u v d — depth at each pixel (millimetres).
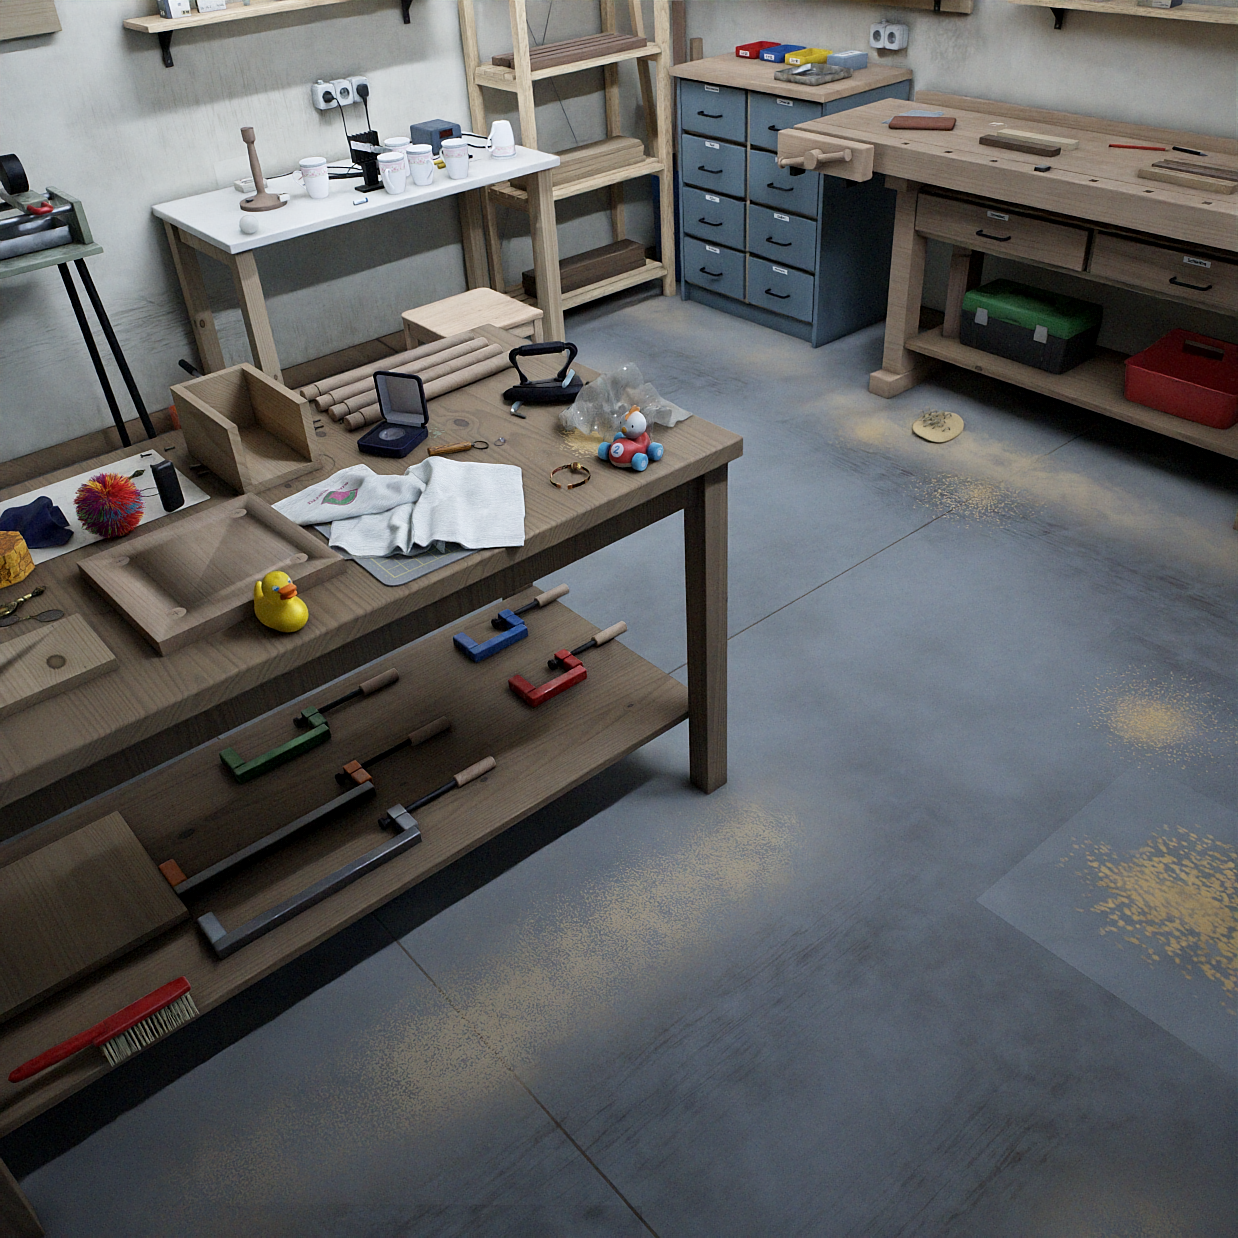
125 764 1610
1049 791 2530
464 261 4738
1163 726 2676
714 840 2465
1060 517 3428
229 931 2079
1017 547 3311
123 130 3721
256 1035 2136
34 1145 1982
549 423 2189
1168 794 2504
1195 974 2135
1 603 1788
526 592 2900
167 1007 1909
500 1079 2037
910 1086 1985
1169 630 2965
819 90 3994
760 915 2298
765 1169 1881
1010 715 2736
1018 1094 1963
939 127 3703
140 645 1678
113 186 3772
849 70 4118
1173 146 3395
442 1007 2163
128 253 3888
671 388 4290
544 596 2836
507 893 2378
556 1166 1904
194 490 2046
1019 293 3861
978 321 3888
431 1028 2127
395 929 2318
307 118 4083
